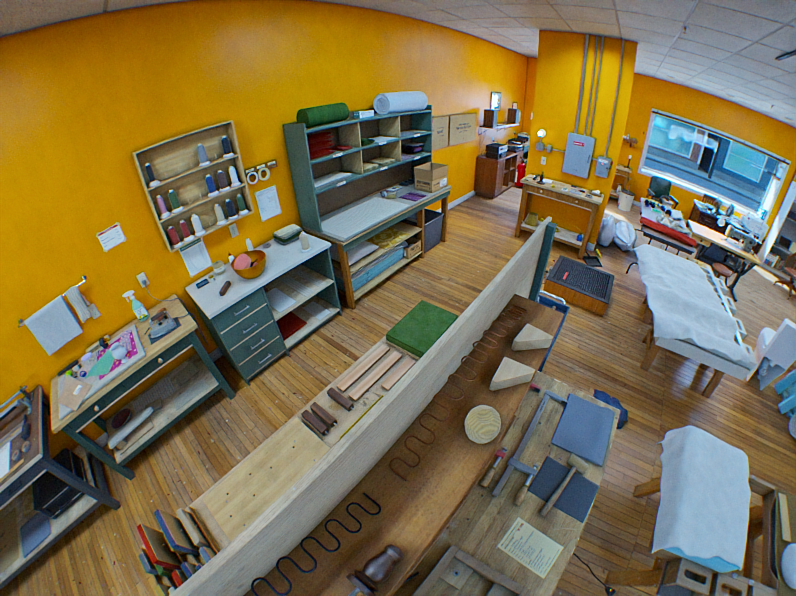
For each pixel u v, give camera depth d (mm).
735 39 1057
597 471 1031
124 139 1364
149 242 1805
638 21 1595
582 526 868
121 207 1535
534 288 1155
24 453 858
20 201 920
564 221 4188
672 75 3301
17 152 804
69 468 1232
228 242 2380
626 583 1012
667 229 3074
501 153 5184
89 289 1504
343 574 377
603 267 3766
